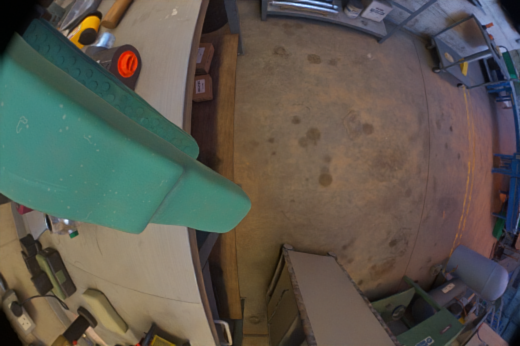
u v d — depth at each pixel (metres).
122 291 0.198
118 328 0.184
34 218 0.149
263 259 1.175
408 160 1.133
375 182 1.140
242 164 1.071
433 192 1.198
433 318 0.663
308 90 1.023
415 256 1.293
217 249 0.904
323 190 1.124
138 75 0.155
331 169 1.107
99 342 0.236
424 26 0.777
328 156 1.093
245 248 1.154
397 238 1.232
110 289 0.197
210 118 0.803
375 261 1.249
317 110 1.046
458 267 1.183
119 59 0.112
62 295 0.142
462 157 1.178
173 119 0.168
